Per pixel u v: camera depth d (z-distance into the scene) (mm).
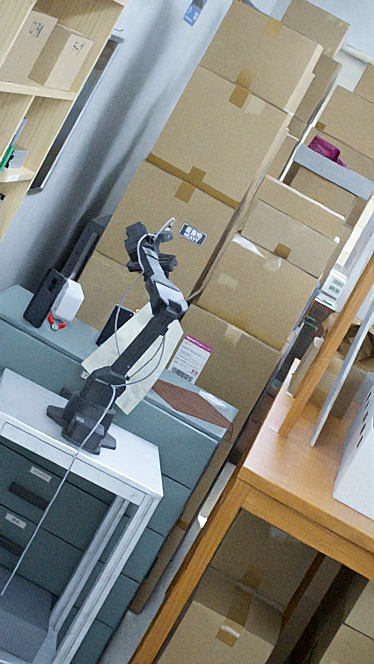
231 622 4297
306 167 6763
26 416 4492
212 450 4948
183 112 5766
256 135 5751
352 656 4230
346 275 9226
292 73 5726
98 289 5857
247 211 6826
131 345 4569
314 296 6828
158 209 5803
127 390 4932
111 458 4541
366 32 9027
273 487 4145
